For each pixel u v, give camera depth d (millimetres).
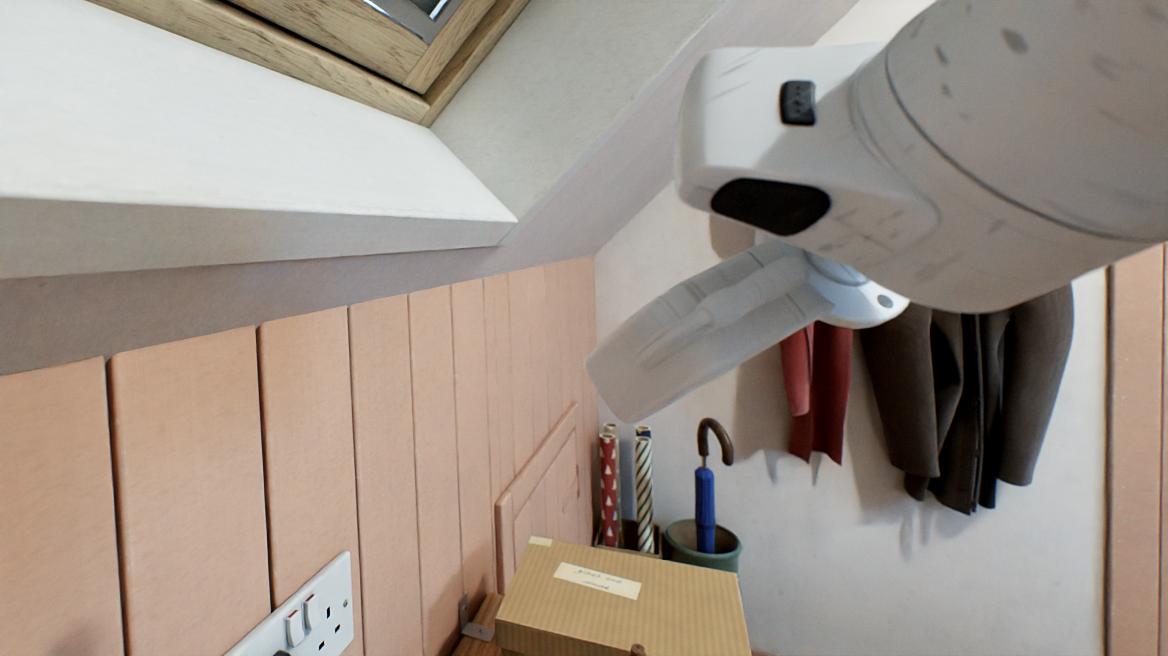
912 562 1436
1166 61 107
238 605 412
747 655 561
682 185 181
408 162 565
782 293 188
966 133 139
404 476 638
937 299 170
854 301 216
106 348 320
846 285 219
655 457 1706
